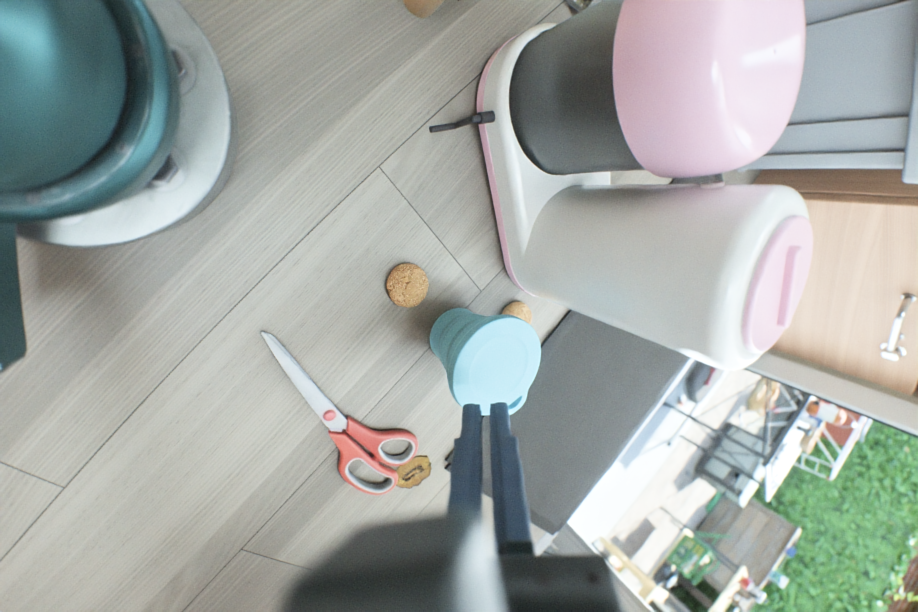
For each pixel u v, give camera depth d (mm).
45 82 74
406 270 285
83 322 203
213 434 261
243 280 242
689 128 154
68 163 103
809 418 1827
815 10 291
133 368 224
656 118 160
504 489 146
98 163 118
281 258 249
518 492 144
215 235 226
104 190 122
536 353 287
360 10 226
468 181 301
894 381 548
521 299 368
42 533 220
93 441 223
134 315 216
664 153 174
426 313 319
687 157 169
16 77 69
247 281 243
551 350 406
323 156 243
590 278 238
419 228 292
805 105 361
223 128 175
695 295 174
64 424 212
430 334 324
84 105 91
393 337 310
